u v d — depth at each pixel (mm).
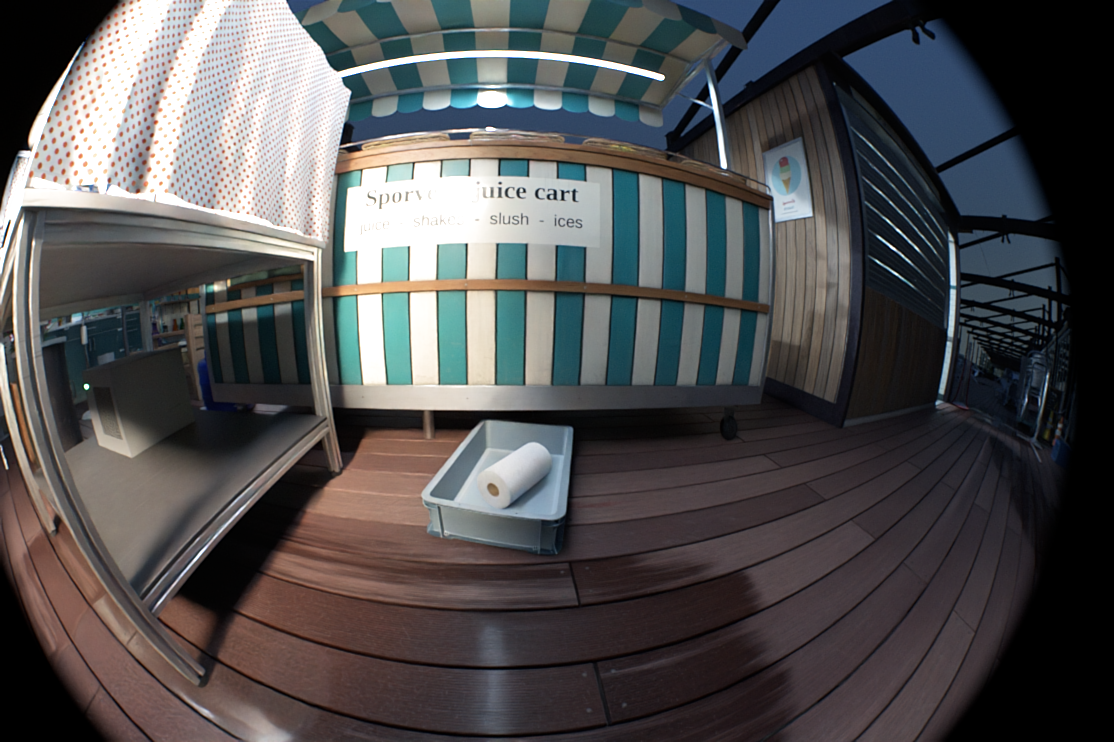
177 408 648
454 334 1056
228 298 935
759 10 870
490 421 1232
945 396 1604
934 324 1228
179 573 244
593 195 960
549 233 989
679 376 1150
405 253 973
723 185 951
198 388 1528
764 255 1040
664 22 813
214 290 915
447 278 1006
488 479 873
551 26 1034
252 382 1037
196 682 149
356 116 1590
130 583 139
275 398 1055
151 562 201
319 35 766
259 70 271
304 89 449
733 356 1146
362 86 1390
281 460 641
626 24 911
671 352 1123
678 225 1000
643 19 832
